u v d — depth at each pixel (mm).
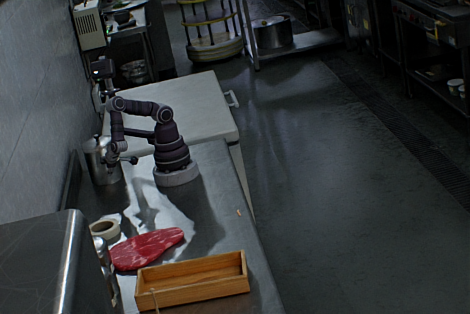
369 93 5973
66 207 2575
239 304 1987
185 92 3871
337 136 5252
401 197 4230
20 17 2613
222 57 7606
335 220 4142
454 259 3534
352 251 3804
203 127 3324
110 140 2910
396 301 3326
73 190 2795
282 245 4006
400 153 4781
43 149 2542
